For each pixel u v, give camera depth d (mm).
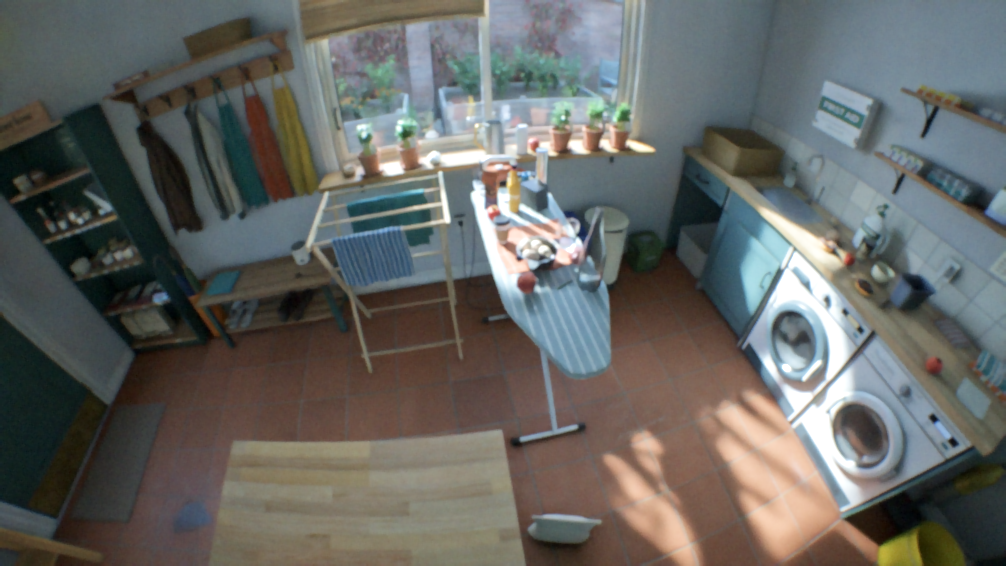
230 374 2008
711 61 1918
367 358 2037
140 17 1030
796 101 1789
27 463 994
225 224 1952
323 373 2065
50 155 1195
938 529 859
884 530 1093
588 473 1626
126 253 1588
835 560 1066
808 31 1497
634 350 2176
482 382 2043
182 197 1631
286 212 2038
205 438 1643
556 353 1096
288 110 1613
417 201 1766
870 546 1060
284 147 1742
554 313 1216
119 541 1080
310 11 1306
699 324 2304
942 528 846
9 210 1074
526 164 2223
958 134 880
